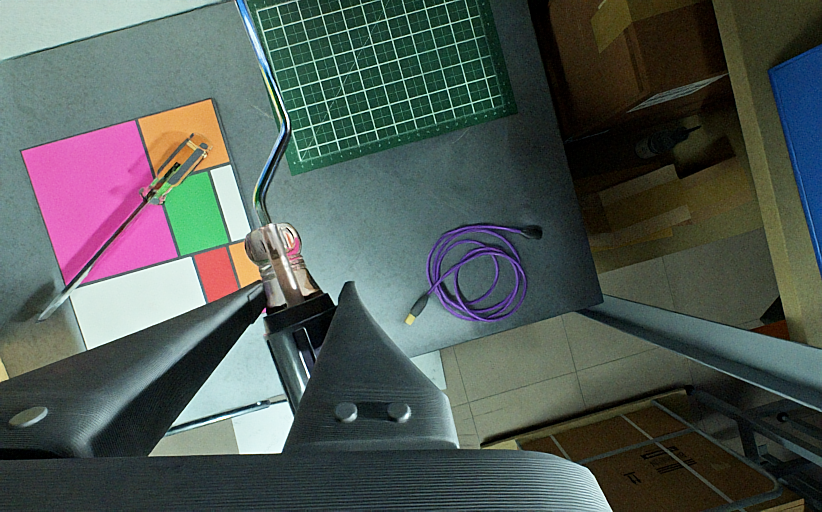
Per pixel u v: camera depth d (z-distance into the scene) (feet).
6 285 1.262
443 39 1.251
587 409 4.390
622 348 4.367
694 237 2.363
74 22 1.189
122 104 1.245
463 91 1.261
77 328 1.275
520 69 1.275
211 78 1.248
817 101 0.715
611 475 3.350
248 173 1.266
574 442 3.942
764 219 0.836
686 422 3.676
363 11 1.240
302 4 1.234
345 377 0.224
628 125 1.984
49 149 1.231
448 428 0.188
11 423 0.172
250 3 1.229
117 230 1.196
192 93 1.249
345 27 1.241
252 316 0.383
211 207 1.254
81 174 1.238
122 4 1.172
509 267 1.305
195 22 1.239
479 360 4.327
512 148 1.286
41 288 1.265
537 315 1.316
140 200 1.247
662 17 1.190
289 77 1.244
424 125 1.263
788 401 3.703
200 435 4.280
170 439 4.272
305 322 0.363
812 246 0.808
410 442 0.177
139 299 1.262
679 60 1.198
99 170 1.239
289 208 1.275
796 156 0.781
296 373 0.359
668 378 4.399
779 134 0.794
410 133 1.263
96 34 1.262
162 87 1.245
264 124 1.260
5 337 1.270
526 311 1.314
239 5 0.440
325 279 1.290
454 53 1.255
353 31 1.242
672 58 1.197
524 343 4.332
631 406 4.198
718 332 0.978
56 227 1.243
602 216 1.741
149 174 1.244
